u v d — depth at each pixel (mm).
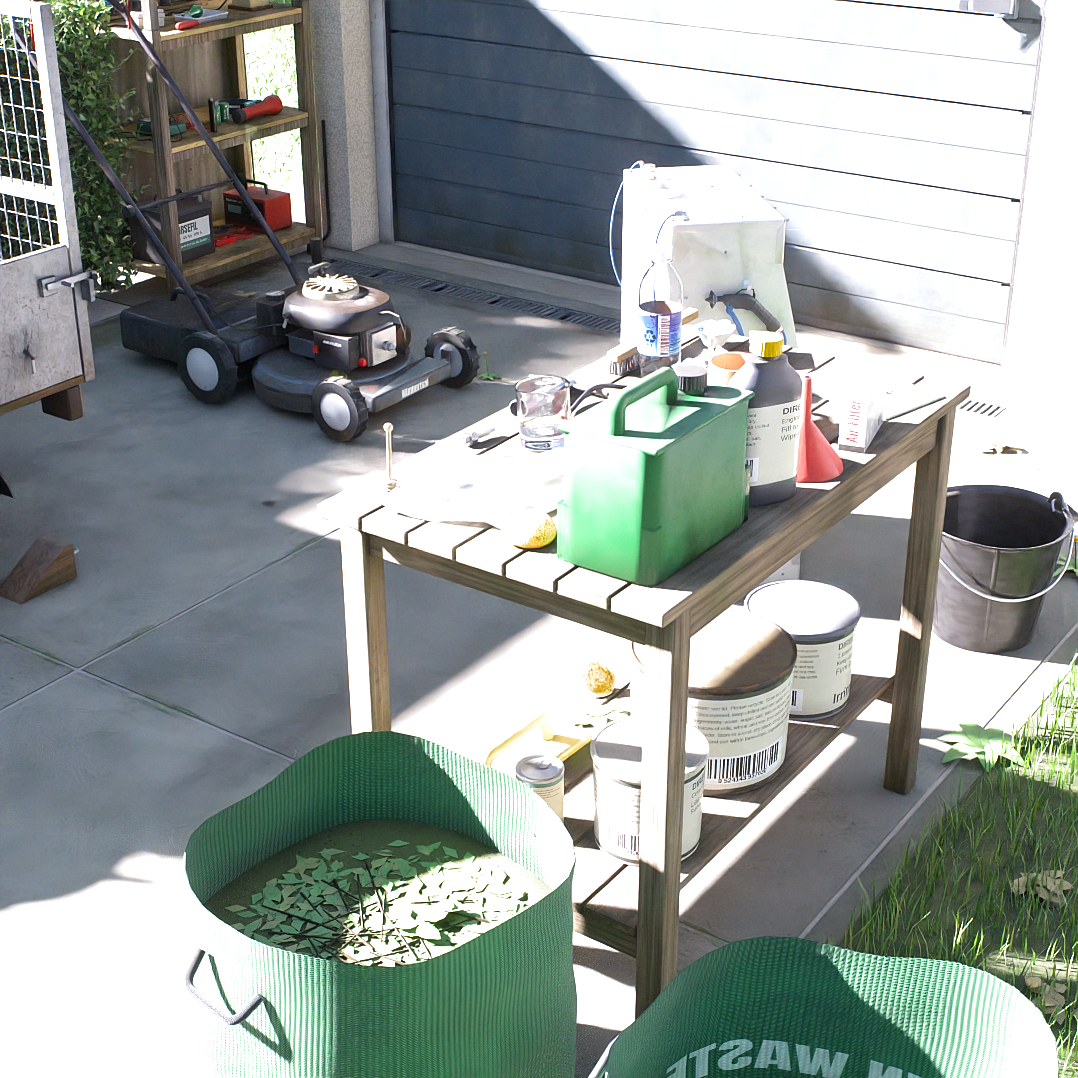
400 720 3362
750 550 2309
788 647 2754
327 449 4559
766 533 2353
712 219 3478
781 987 2105
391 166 6117
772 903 2854
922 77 4902
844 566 3949
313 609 3768
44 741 3297
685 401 2269
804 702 2914
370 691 2576
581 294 5723
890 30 4906
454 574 2402
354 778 2462
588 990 2665
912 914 2776
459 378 4920
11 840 3014
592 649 3609
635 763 2530
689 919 2818
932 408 2760
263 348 4880
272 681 3495
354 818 2493
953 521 3707
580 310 5574
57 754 3257
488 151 5869
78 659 3575
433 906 2297
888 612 3752
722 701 2651
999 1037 1992
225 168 5105
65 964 2719
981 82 4810
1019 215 4870
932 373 5060
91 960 2729
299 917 2292
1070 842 2998
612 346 5269
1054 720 3352
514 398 4885
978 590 3512
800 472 2502
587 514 2218
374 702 2588
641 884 2394
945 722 3353
